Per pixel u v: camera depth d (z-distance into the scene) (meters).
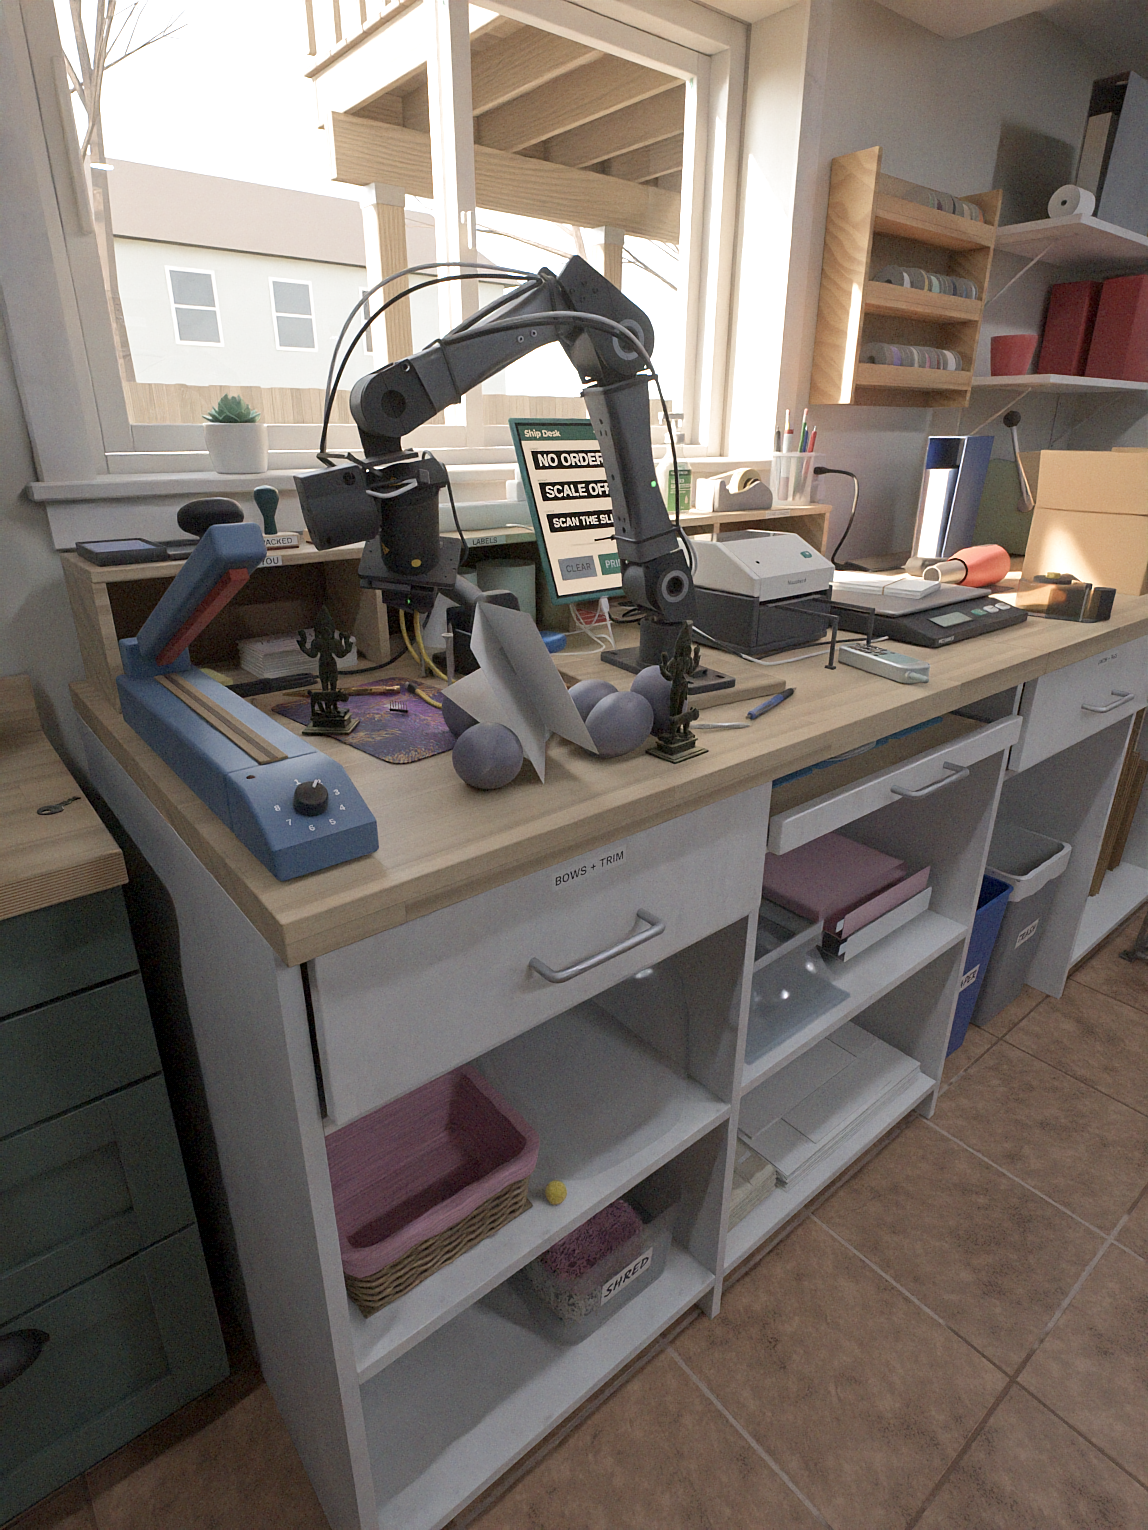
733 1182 1.261
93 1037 0.813
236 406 1.144
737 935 0.983
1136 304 2.167
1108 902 2.111
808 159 1.601
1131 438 2.537
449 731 0.887
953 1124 1.553
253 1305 1.054
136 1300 0.937
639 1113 1.052
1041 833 1.837
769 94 1.603
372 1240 0.879
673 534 0.962
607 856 0.747
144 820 0.855
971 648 1.234
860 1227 1.352
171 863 0.795
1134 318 2.177
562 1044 1.169
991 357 2.117
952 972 1.453
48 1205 0.841
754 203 1.681
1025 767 1.318
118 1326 0.932
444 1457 0.971
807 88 1.552
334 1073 0.623
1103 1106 1.595
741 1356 1.164
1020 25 1.915
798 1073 1.495
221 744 0.690
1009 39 1.904
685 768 0.797
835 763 1.129
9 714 1.011
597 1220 1.157
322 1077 0.637
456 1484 0.946
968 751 1.167
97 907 0.780
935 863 1.430
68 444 0.990
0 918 0.703
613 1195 0.949
